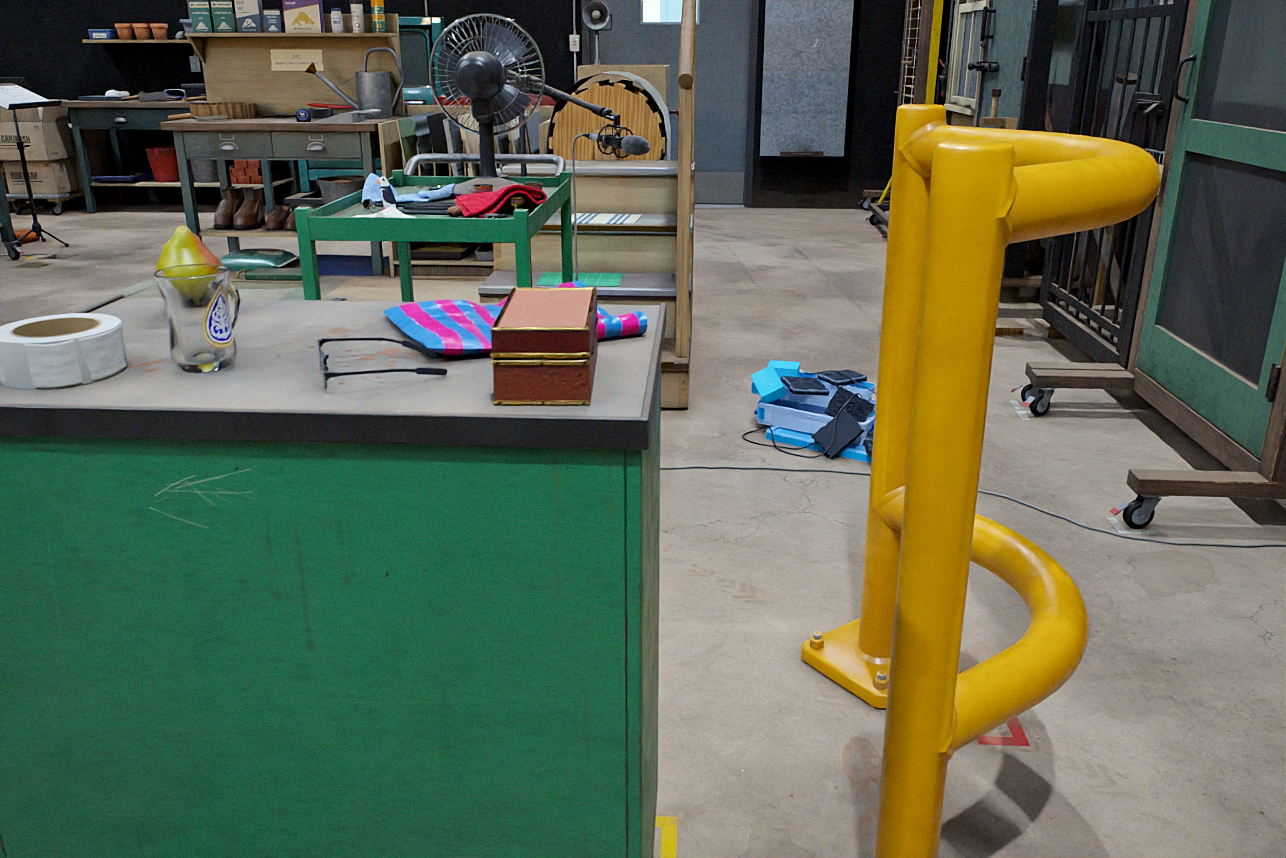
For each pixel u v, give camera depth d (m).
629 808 1.063
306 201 7.363
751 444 3.203
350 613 1.003
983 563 1.729
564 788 1.059
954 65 5.916
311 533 0.975
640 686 1.012
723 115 7.820
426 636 1.006
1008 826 1.631
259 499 0.966
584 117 4.368
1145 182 1.181
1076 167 1.118
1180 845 1.592
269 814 1.093
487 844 1.090
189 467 0.959
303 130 5.292
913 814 1.274
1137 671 2.037
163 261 1.238
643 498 0.964
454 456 0.939
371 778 1.069
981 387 1.091
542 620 0.993
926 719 1.226
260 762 1.070
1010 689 1.322
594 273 3.878
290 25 5.549
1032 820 1.643
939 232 1.047
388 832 1.092
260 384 1.016
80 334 1.011
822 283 5.399
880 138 7.724
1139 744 1.823
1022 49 4.614
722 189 8.006
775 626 2.194
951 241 1.040
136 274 5.596
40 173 7.462
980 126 5.308
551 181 2.525
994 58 5.073
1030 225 1.068
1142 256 3.327
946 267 1.050
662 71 5.078
